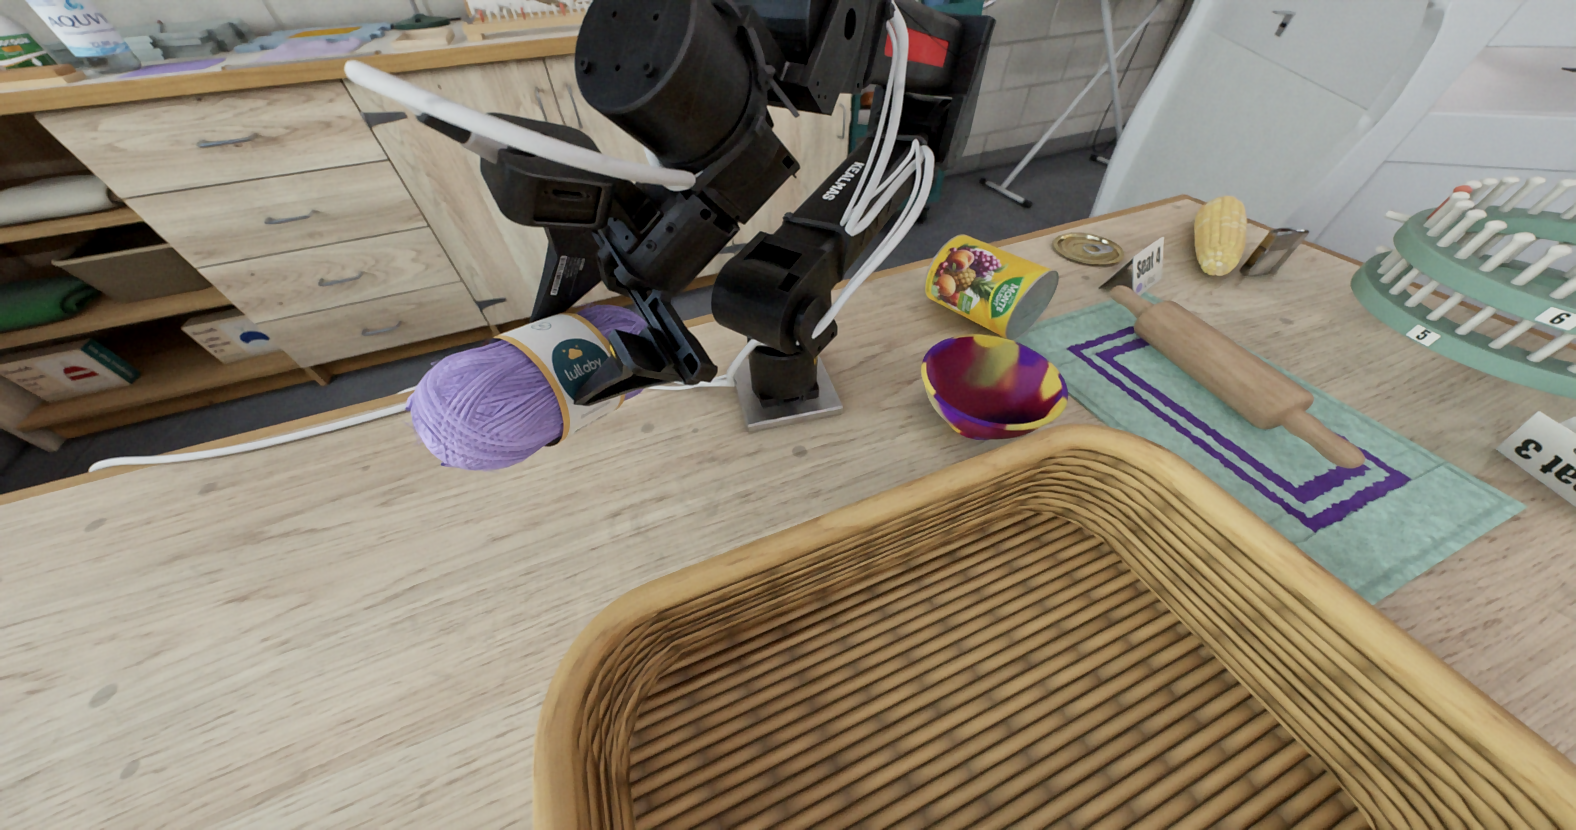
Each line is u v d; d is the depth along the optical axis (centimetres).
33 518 36.7
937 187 211.3
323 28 135.9
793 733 25.0
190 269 131.5
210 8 131.6
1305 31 90.1
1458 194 38.6
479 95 120.7
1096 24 235.5
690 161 21.4
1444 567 30.3
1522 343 44.9
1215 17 122.7
